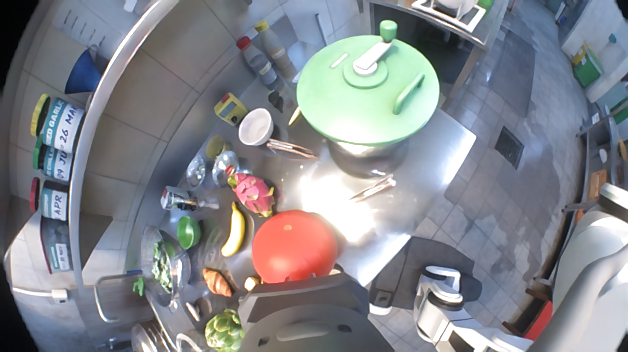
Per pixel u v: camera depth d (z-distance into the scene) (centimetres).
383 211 34.3
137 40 9.6
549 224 69.9
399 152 36.0
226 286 36.9
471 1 27.9
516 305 65.2
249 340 5.3
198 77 38.4
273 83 49.9
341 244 34.8
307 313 6.6
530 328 37.6
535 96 91.2
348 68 25.6
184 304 41.4
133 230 41.4
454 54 86.4
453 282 64.8
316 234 26.1
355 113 24.7
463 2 30.1
